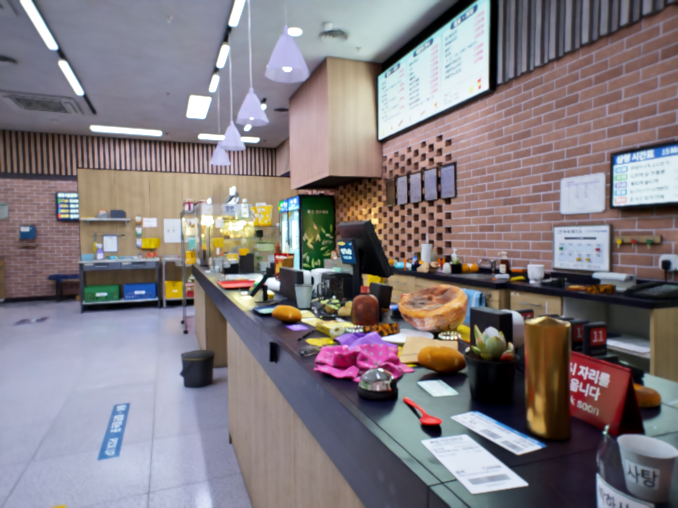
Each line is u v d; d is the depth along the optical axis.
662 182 2.433
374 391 0.902
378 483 0.737
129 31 4.670
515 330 1.006
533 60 3.288
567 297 2.661
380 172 5.586
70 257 9.313
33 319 7.083
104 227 7.944
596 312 2.744
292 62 2.450
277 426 1.504
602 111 2.813
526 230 3.402
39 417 3.206
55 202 9.192
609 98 2.770
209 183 8.539
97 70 5.743
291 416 1.329
